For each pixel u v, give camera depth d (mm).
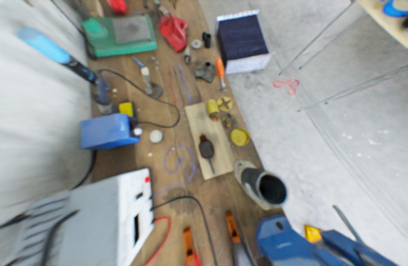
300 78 1569
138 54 520
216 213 348
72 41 477
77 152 360
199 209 350
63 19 480
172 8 600
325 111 1433
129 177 274
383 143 1330
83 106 421
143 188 320
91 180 373
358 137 1346
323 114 1422
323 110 1437
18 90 298
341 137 1344
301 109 1387
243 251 325
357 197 1185
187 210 349
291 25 1824
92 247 212
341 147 1313
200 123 422
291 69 1611
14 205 252
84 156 375
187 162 389
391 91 1497
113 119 342
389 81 1533
